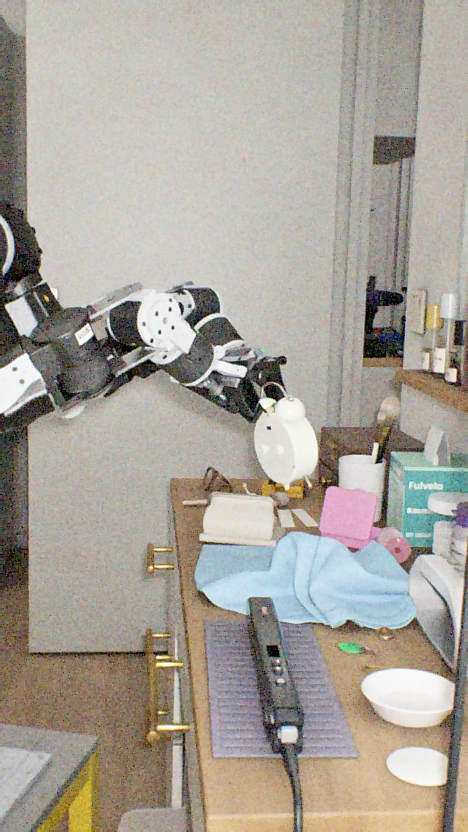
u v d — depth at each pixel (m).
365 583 1.114
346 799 0.727
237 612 1.111
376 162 3.665
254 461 2.815
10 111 3.625
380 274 5.718
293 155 2.690
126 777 2.186
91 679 2.691
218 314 1.265
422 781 0.749
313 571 1.144
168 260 2.703
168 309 0.983
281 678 0.848
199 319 1.277
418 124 1.864
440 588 1.001
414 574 1.101
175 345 1.001
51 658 2.825
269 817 0.705
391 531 1.341
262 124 2.669
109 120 2.631
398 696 0.894
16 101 3.637
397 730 0.839
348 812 0.711
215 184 2.683
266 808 0.712
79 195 2.654
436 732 0.837
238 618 1.092
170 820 1.226
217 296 1.296
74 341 0.947
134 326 0.972
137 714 2.491
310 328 2.770
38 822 1.193
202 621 1.080
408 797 0.733
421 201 1.835
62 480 2.772
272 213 2.709
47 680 2.677
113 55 2.606
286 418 1.156
